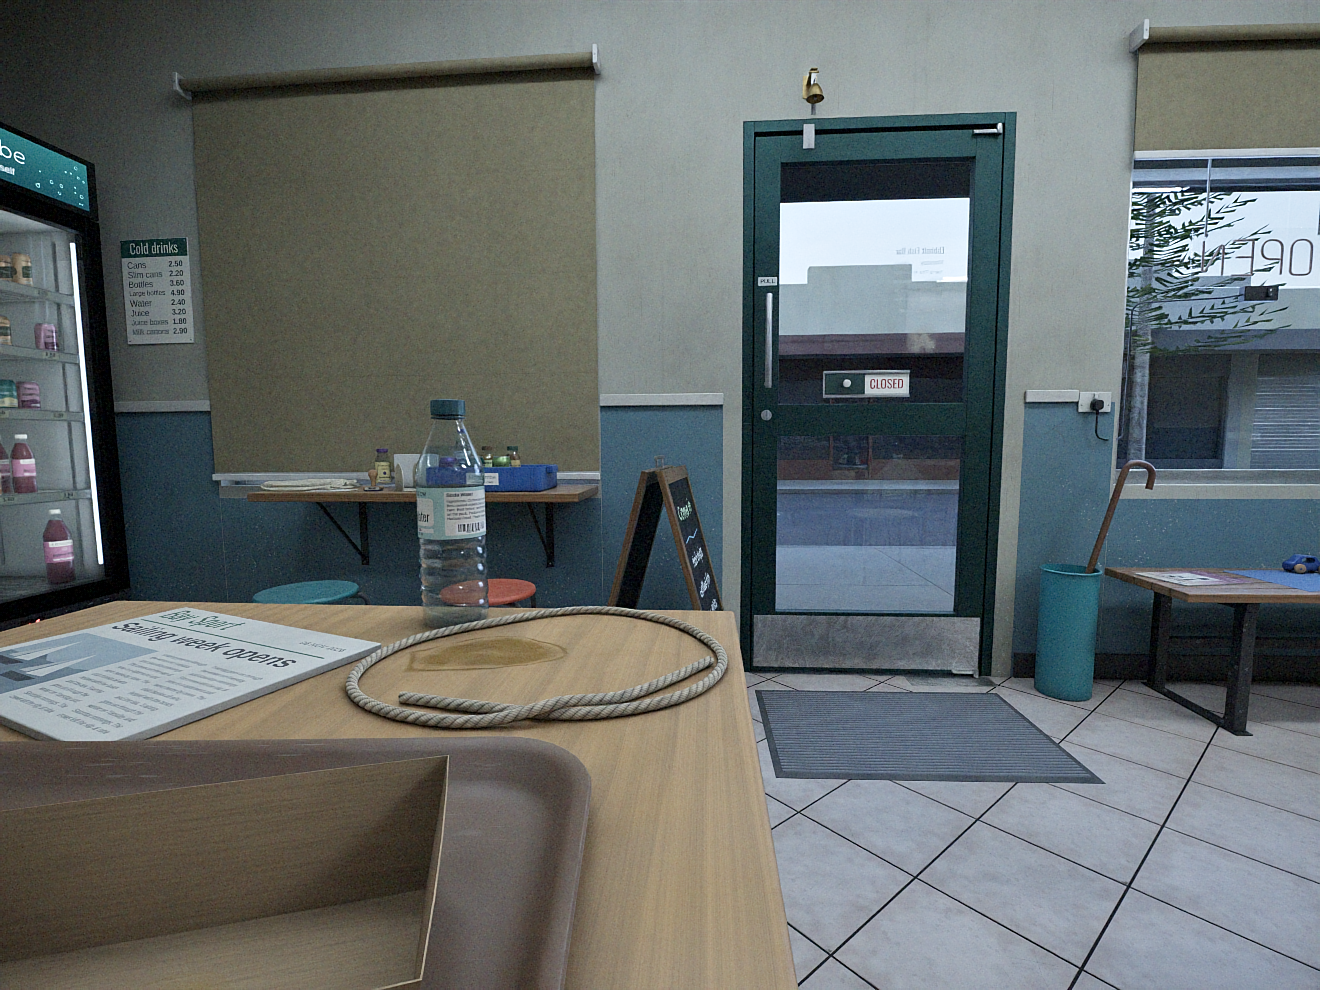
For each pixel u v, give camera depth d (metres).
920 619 2.359
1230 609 2.268
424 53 2.287
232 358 2.443
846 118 2.200
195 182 2.401
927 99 2.174
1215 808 1.487
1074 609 2.092
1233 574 2.087
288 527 2.514
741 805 0.290
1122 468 2.117
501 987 0.187
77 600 2.265
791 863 1.316
